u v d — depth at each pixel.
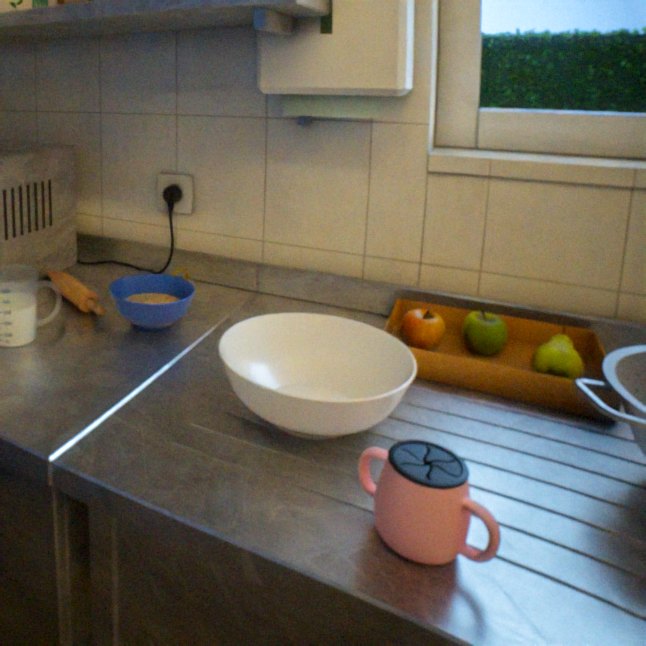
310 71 0.925
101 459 0.621
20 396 0.757
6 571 0.722
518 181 0.861
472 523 0.493
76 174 1.400
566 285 0.834
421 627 0.400
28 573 0.695
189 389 0.769
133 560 0.628
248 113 1.126
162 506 0.542
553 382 0.663
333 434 0.595
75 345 0.912
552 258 0.843
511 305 0.861
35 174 1.159
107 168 1.343
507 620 0.399
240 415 0.697
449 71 0.993
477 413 0.669
